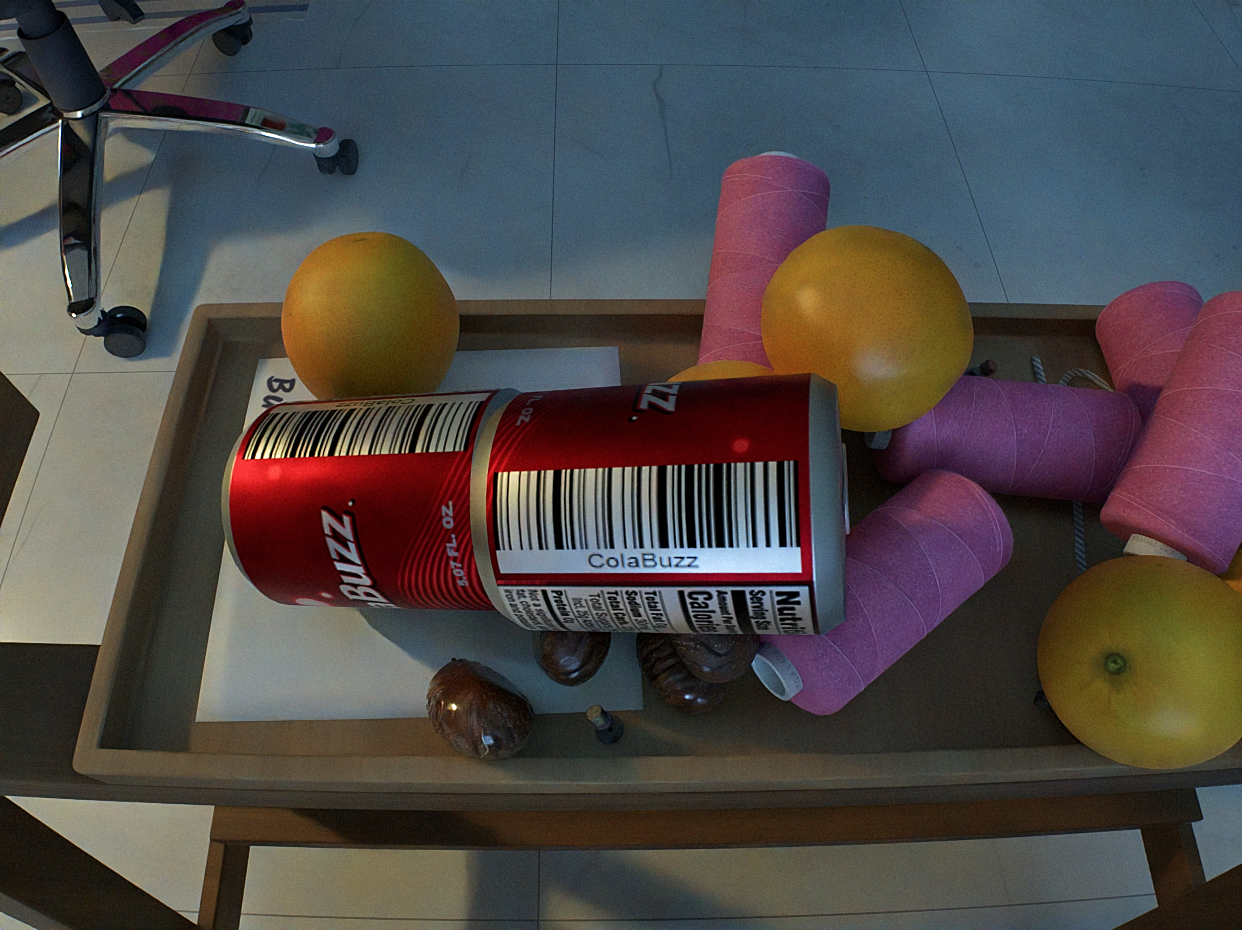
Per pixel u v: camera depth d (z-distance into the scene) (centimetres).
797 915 74.8
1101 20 144.9
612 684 28.3
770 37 139.2
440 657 28.7
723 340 30.8
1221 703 21.6
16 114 130.1
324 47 137.4
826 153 124.7
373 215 117.6
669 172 122.2
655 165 122.9
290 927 73.9
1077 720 23.9
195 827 78.0
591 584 20.7
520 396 23.1
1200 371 26.0
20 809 38.4
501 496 20.9
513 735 24.6
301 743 27.3
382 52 136.5
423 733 27.5
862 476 32.4
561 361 34.9
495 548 21.0
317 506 23.8
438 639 29.0
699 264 113.3
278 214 117.8
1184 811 57.0
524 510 20.7
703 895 75.7
